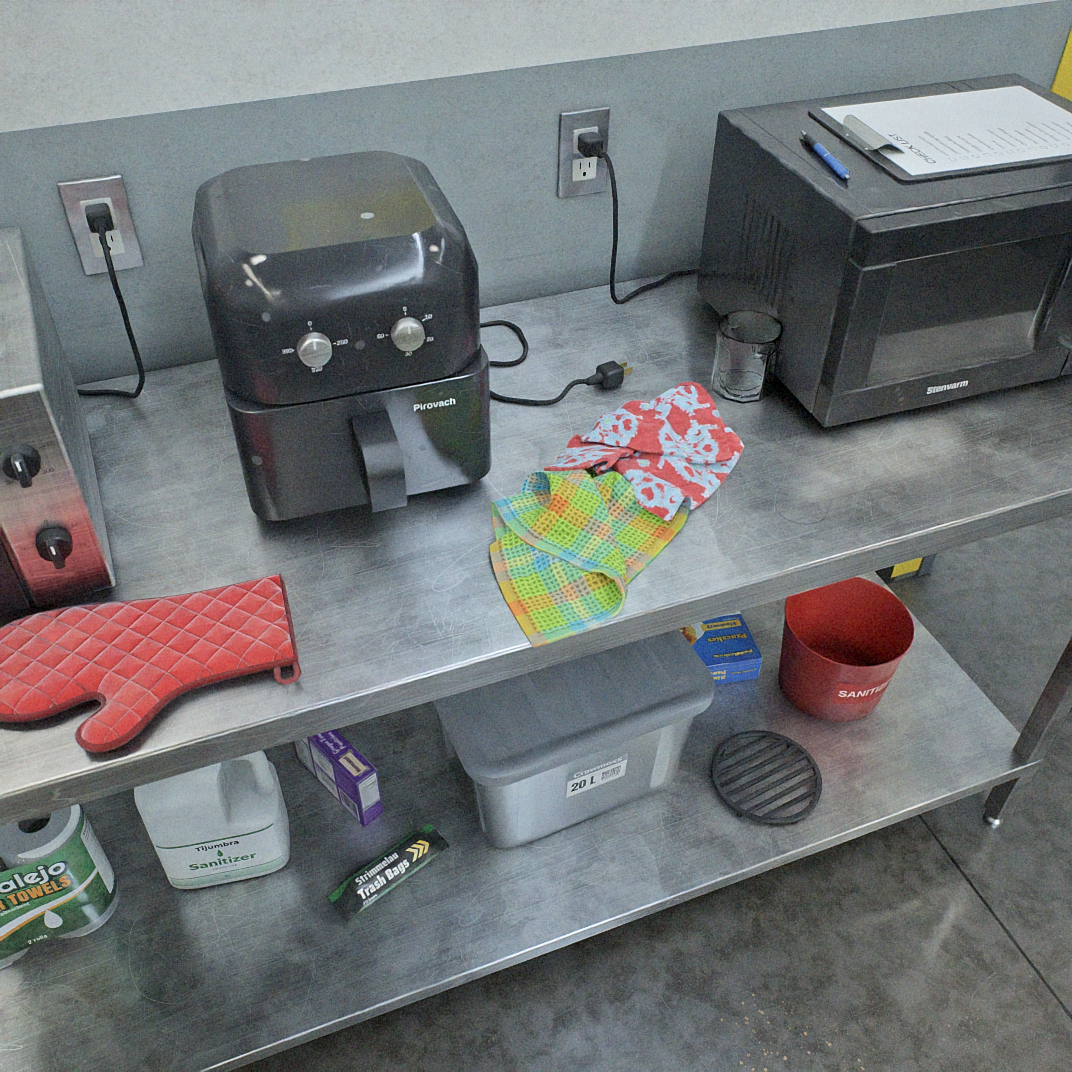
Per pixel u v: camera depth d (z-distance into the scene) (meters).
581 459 1.182
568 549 1.093
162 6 1.122
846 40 1.449
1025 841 1.876
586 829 1.662
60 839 1.392
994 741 1.794
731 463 1.225
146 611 1.012
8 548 0.988
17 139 1.152
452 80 1.285
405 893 1.579
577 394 1.336
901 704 1.852
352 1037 1.616
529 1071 1.580
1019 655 2.204
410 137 1.312
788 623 1.764
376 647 1.016
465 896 1.576
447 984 1.488
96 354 1.342
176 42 1.149
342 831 1.657
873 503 1.180
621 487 1.145
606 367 1.338
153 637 0.987
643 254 1.552
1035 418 1.303
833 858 1.848
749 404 1.322
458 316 1.029
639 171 1.461
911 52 1.499
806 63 1.449
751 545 1.127
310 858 1.621
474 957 1.506
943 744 1.788
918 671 1.909
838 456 1.244
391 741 1.786
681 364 1.389
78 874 1.444
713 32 1.370
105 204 1.212
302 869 1.607
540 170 1.405
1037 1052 1.605
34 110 1.140
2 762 0.914
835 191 1.160
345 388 1.031
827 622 1.915
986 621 2.276
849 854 1.855
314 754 1.667
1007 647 2.220
